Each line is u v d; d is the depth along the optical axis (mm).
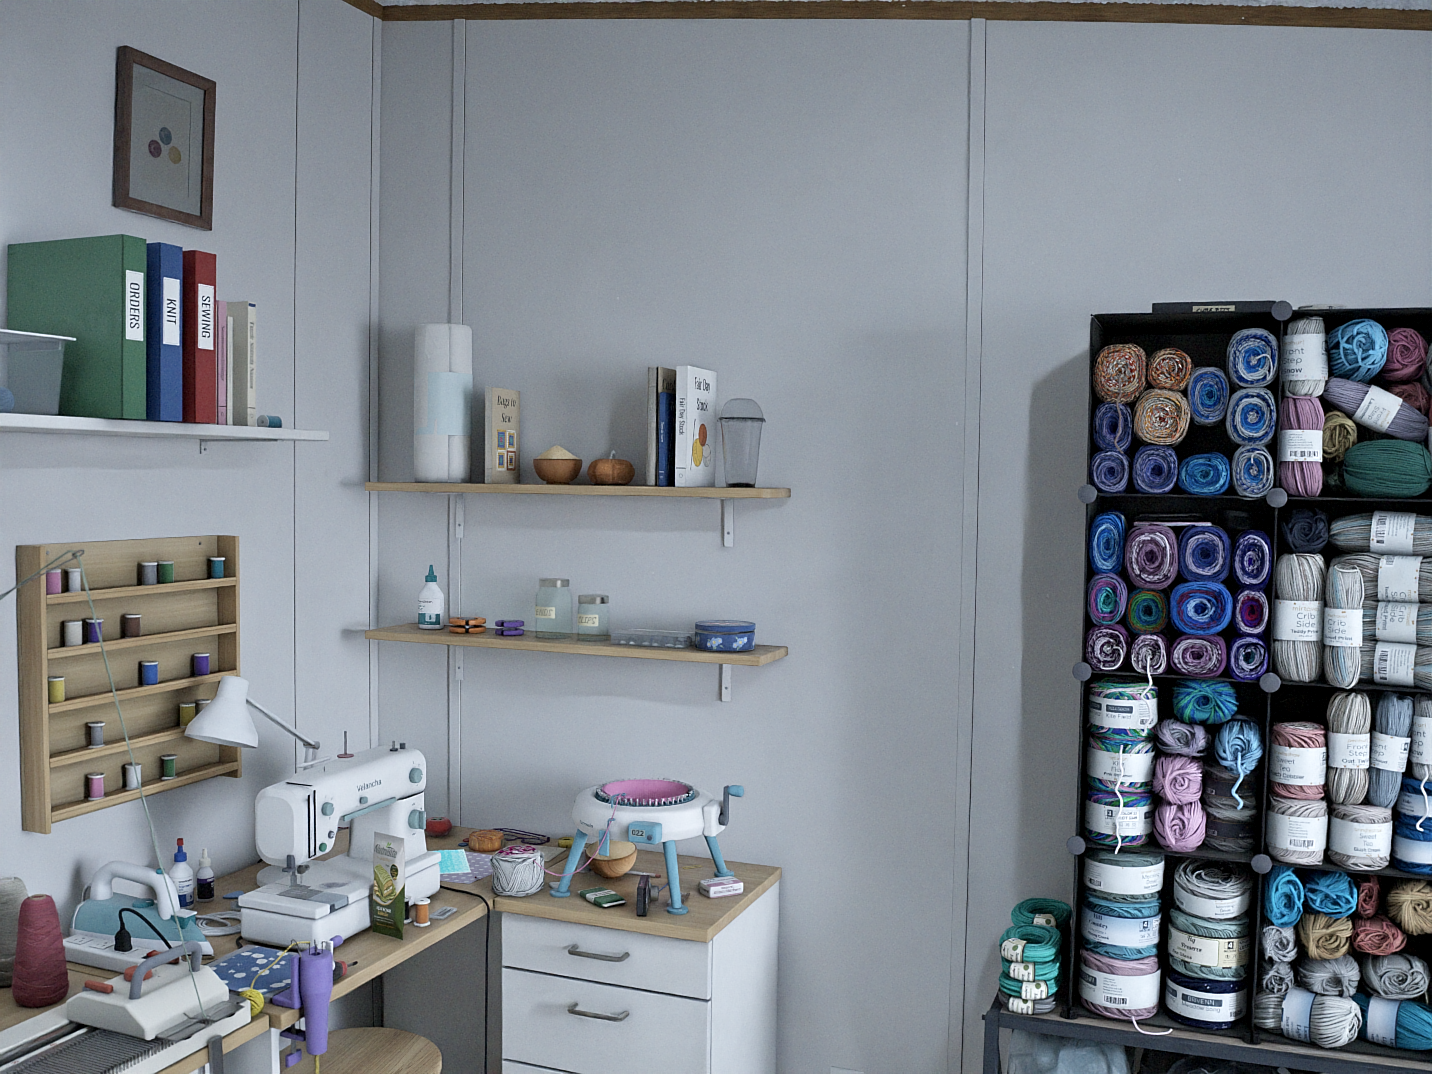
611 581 2998
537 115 3015
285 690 2918
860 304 2762
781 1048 2898
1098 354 2247
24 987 2002
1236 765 2177
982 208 2657
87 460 2378
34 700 2234
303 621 2963
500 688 3115
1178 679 2253
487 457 2921
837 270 2777
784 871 2878
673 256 2909
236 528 2756
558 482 2917
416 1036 2630
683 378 2720
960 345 2691
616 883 2726
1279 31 2444
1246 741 2178
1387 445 2084
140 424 2186
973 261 2668
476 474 3113
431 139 3120
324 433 2645
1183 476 2194
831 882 2840
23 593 2232
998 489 2676
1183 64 2509
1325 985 2151
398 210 3161
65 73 2291
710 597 2913
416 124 3133
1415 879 2118
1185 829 2222
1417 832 2099
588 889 2643
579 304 2997
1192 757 2260
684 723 2948
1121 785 2255
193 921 2267
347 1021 3158
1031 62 2613
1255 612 2172
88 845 2403
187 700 2620
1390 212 2390
